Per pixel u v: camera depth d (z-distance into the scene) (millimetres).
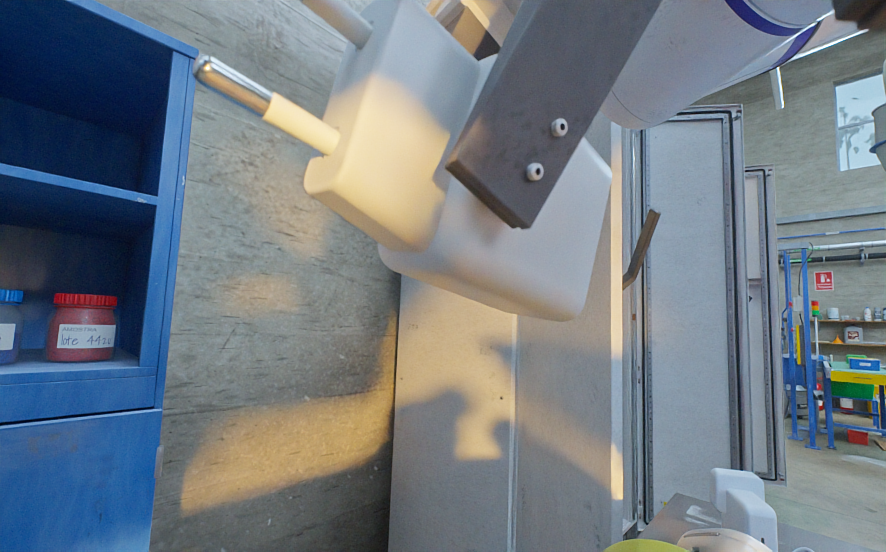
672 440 1746
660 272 1821
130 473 539
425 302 1360
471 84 69
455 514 1181
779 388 2335
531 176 62
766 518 387
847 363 4479
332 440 1330
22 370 502
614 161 636
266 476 1167
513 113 60
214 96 1100
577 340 728
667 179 1856
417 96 62
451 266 66
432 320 1327
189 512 1022
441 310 1301
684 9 253
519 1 106
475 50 102
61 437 492
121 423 534
